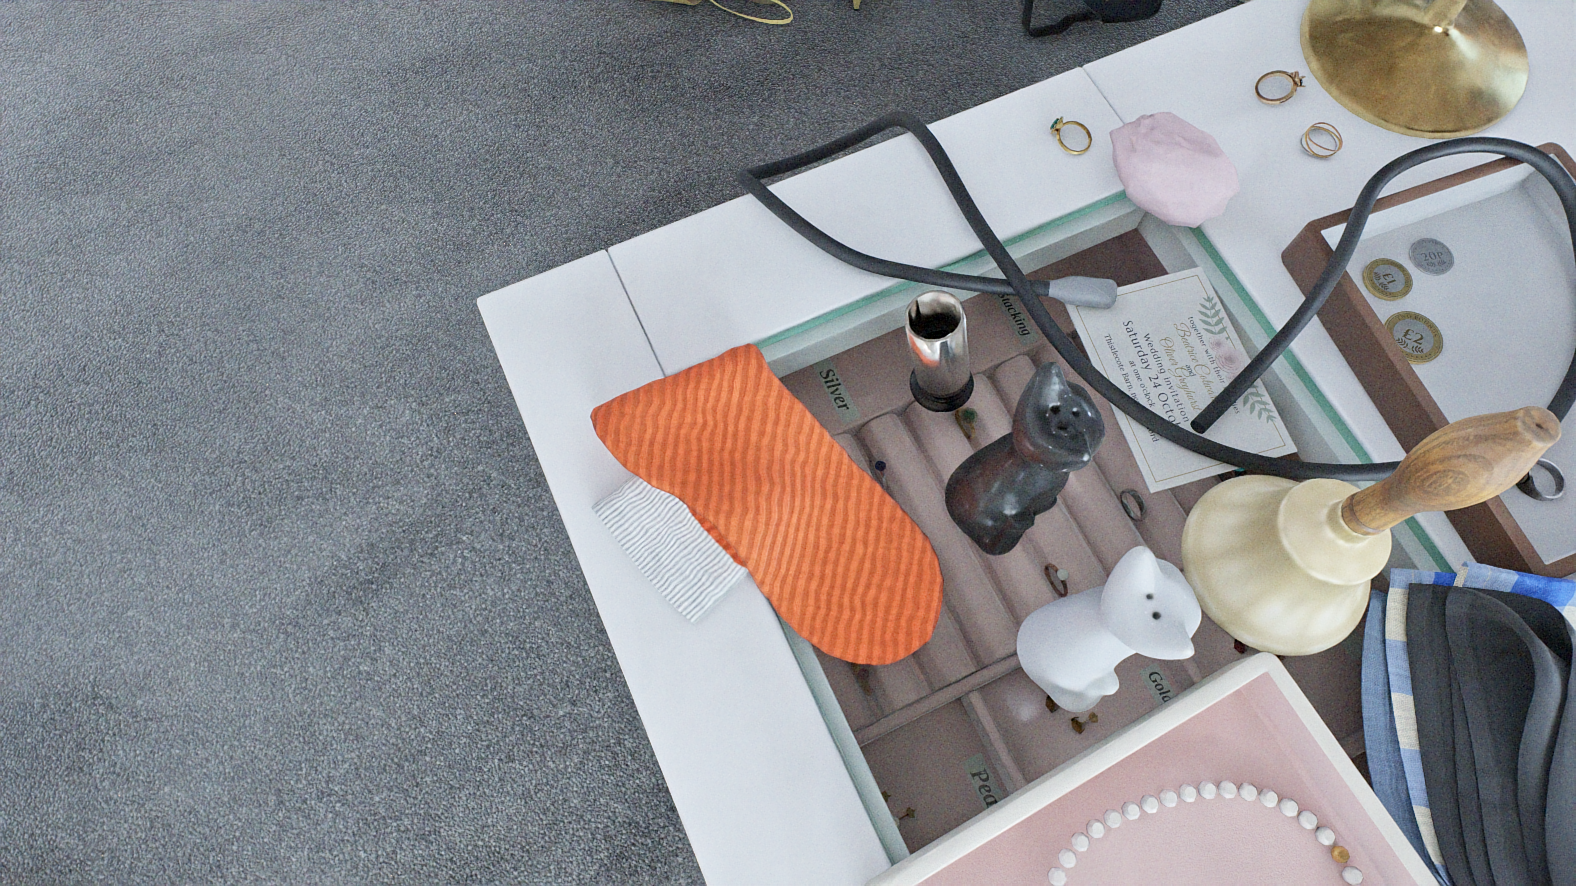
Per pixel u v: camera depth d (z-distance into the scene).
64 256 1.543
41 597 1.335
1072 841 0.369
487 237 1.563
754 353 0.440
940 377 0.411
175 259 1.543
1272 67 0.528
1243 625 0.404
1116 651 0.355
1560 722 0.370
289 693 1.289
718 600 0.411
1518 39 0.527
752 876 0.373
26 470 1.406
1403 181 0.500
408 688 1.293
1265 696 0.386
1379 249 0.477
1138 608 0.311
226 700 1.285
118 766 1.253
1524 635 0.374
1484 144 0.468
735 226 0.486
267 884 1.202
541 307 0.468
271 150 1.625
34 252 1.545
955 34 1.733
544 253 1.552
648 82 1.686
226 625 1.323
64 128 1.639
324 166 1.613
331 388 1.459
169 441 1.424
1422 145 0.509
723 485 0.413
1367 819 0.359
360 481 1.403
